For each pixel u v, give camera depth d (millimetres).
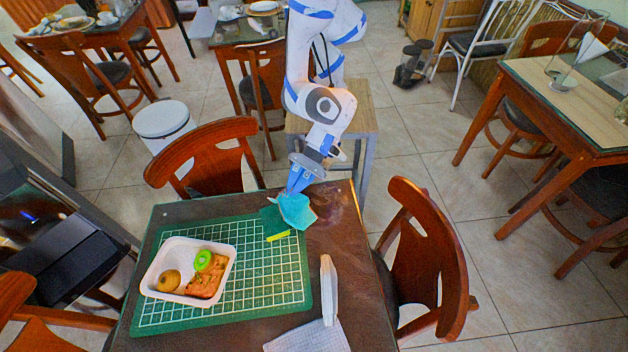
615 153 946
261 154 2097
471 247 1539
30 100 1814
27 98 1786
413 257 845
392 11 3838
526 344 1229
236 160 1133
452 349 1230
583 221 1612
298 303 660
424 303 745
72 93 1982
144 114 1507
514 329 1270
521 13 1986
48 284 900
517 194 1756
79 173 2052
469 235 1587
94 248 980
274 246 760
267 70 1547
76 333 1340
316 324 625
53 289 891
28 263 886
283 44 1461
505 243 1545
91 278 915
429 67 2817
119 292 1040
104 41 1924
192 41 3484
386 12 3824
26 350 690
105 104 2640
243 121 1021
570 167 1075
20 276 678
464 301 568
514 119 1535
